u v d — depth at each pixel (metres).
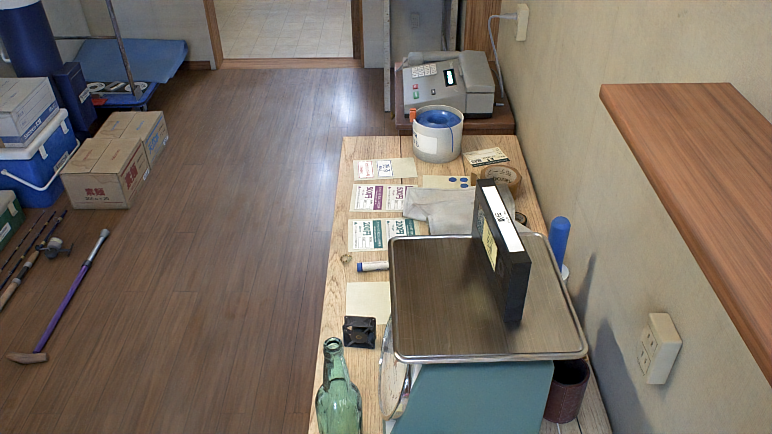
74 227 2.710
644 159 0.533
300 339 2.178
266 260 2.515
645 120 0.579
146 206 2.825
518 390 0.881
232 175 3.017
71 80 2.993
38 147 2.724
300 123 3.420
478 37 3.112
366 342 1.150
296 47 4.280
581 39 1.202
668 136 0.555
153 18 3.809
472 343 0.818
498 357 0.798
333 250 1.387
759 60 0.622
